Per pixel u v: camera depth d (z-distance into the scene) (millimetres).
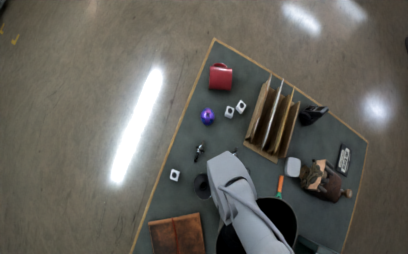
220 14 1892
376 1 2129
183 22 1858
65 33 1791
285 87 952
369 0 2113
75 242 1489
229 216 427
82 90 1707
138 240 810
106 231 1531
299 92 953
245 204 398
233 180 448
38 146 1596
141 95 1729
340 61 1902
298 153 906
